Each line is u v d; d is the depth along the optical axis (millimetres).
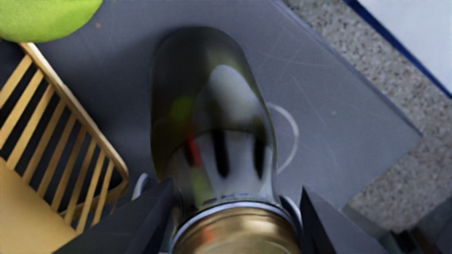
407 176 1571
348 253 111
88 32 236
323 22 1170
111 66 249
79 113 252
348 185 334
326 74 273
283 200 295
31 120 215
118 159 282
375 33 1212
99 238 114
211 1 235
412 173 1566
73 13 181
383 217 1687
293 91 277
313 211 134
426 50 447
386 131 308
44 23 176
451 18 430
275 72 267
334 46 1218
